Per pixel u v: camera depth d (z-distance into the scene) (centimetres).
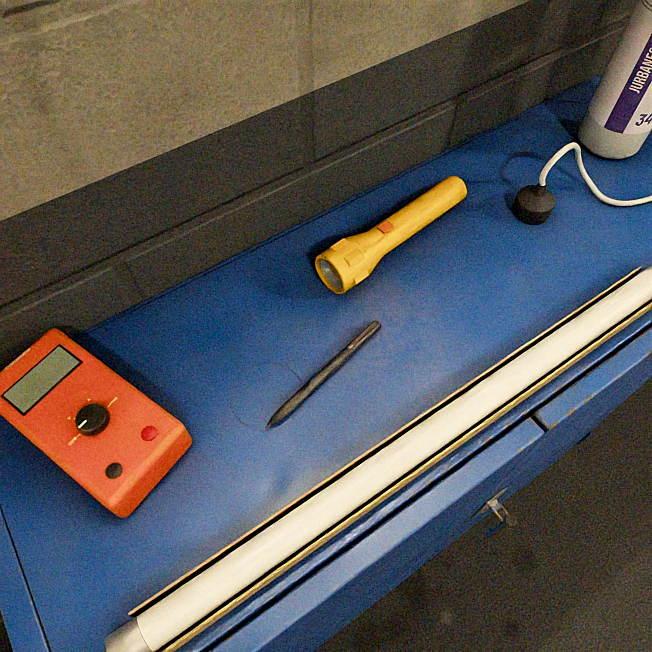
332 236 57.6
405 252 56.4
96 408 42.0
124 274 49.5
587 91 70.8
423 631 120.6
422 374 48.8
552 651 118.5
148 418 42.4
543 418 47.1
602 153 63.0
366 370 49.0
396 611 122.8
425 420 44.3
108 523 42.0
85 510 42.5
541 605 123.3
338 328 51.4
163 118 40.4
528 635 120.1
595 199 60.4
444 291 53.7
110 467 40.2
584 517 133.6
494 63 58.5
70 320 49.7
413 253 56.3
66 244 43.5
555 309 52.5
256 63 41.6
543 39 60.5
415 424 45.4
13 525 42.0
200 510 42.5
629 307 49.8
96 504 42.8
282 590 39.5
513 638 119.8
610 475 139.1
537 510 134.5
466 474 44.5
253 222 54.5
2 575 40.1
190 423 46.4
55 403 43.1
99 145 39.0
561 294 53.4
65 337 46.5
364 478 41.1
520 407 47.0
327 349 50.2
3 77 32.3
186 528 41.8
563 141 65.6
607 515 133.8
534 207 56.7
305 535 39.3
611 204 59.6
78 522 42.1
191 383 48.4
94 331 51.4
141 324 51.8
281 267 55.4
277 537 38.8
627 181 61.9
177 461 44.6
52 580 39.9
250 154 47.8
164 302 53.2
